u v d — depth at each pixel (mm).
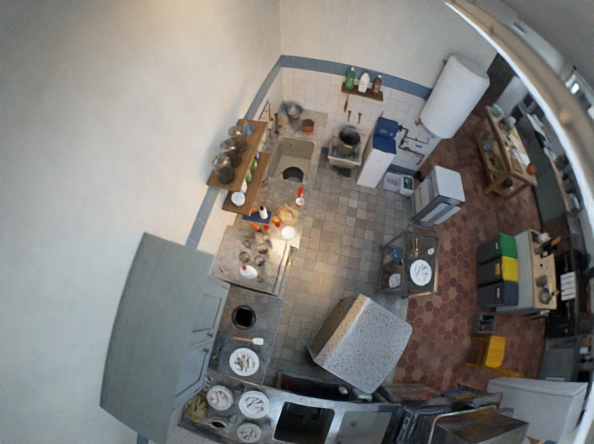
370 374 1529
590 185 118
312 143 2605
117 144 622
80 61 350
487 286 2415
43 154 346
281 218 2135
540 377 1688
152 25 536
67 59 306
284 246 1846
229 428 1400
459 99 1531
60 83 321
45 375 322
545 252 1799
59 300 446
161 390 620
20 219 304
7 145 226
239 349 1703
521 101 3521
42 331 358
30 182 323
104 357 639
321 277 2829
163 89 757
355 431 1566
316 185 3367
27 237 331
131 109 632
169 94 805
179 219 1170
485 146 3503
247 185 1801
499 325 2356
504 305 2106
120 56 481
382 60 1889
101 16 328
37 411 225
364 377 1521
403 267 2035
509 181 3114
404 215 3159
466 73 1297
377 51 1812
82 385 481
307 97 2658
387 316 1726
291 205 2257
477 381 2040
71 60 320
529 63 210
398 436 1294
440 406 1480
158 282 797
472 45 1282
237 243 1859
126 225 763
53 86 304
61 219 451
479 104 3930
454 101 1584
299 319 2621
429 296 2664
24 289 314
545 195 2900
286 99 2768
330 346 1679
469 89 1385
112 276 710
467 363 2154
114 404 561
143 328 719
